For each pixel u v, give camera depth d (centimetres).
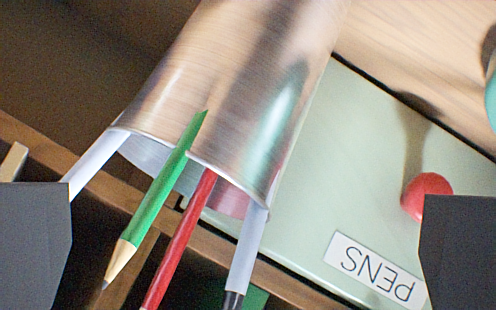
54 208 11.5
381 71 41.3
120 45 56.0
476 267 10.1
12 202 9.9
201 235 39.8
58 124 54.1
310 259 40.0
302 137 40.7
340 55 41.9
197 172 37.4
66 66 54.7
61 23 54.9
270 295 41.7
